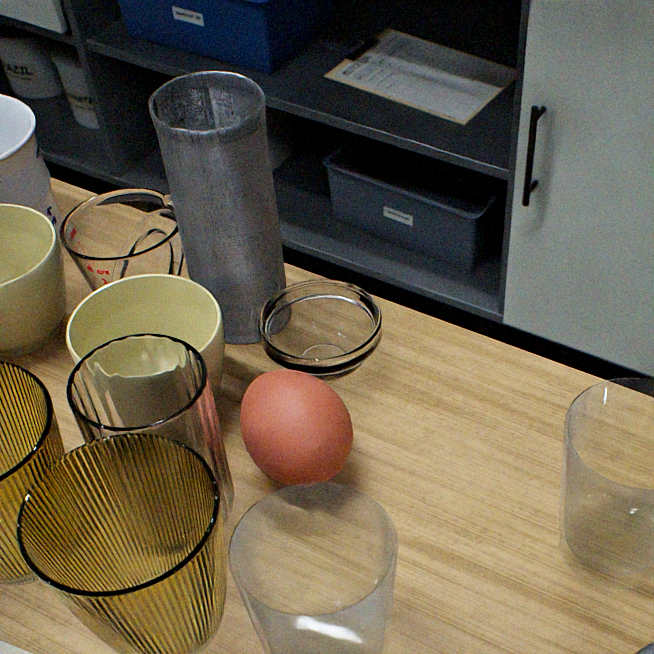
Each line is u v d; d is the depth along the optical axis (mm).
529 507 532
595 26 1375
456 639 481
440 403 580
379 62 1871
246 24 1784
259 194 585
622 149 1491
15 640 479
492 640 481
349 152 2018
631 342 1753
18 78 2322
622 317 1723
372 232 2032
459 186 2136
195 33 1852
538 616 489
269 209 554
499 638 481
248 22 1778
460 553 513
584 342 1808
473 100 1790
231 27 1804
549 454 556
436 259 1989
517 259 1745
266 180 539
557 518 527
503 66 1866
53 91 2358
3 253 612
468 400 581
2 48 2270
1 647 475
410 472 547
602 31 1375
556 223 1648
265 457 504
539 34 1424
